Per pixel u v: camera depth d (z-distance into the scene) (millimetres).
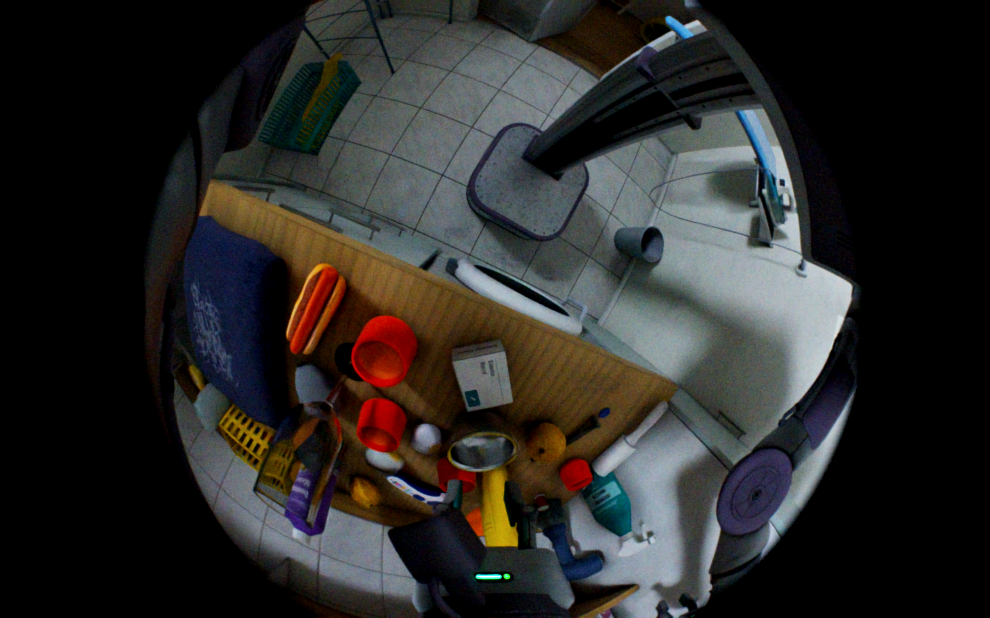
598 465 403
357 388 265
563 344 300
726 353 575
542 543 437
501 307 287
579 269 1249
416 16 468
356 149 812
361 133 785
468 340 272
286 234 183
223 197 121
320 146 740
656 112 240
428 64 696
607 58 777
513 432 341
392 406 258
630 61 185
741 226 592
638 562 207
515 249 1148
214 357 141
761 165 298
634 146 1048
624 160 1074
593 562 258
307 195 661
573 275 1254
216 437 151
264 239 174
